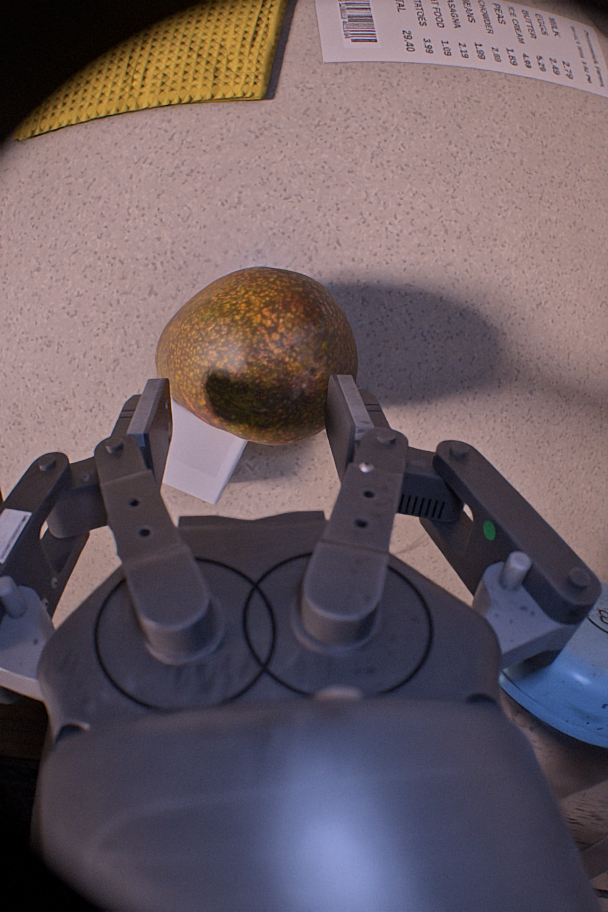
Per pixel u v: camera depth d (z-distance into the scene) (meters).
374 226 0.215
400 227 0.219
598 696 0.109
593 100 0.211
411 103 0.190
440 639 0.076
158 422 0.122
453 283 0.240
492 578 0.098
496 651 0.077
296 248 0.208
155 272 0.190
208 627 0.065
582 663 0.115
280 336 0.147
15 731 1.204
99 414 0.206
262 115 0.172
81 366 0.193
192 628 0.061
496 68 0.189
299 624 0.073
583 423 0.303
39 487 0.084
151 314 0.197
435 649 0.074
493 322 0.255
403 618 0.078
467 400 0.269
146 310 0.196
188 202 0.181
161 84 0.142
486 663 0.073
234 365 0.148
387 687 0.067
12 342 0.173
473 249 0.235
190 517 0.090
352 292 0.226
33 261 0.162
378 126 0.192
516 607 0.092
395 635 0.075
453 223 0.226
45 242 0.160
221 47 0.141
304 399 0.162
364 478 0.098
